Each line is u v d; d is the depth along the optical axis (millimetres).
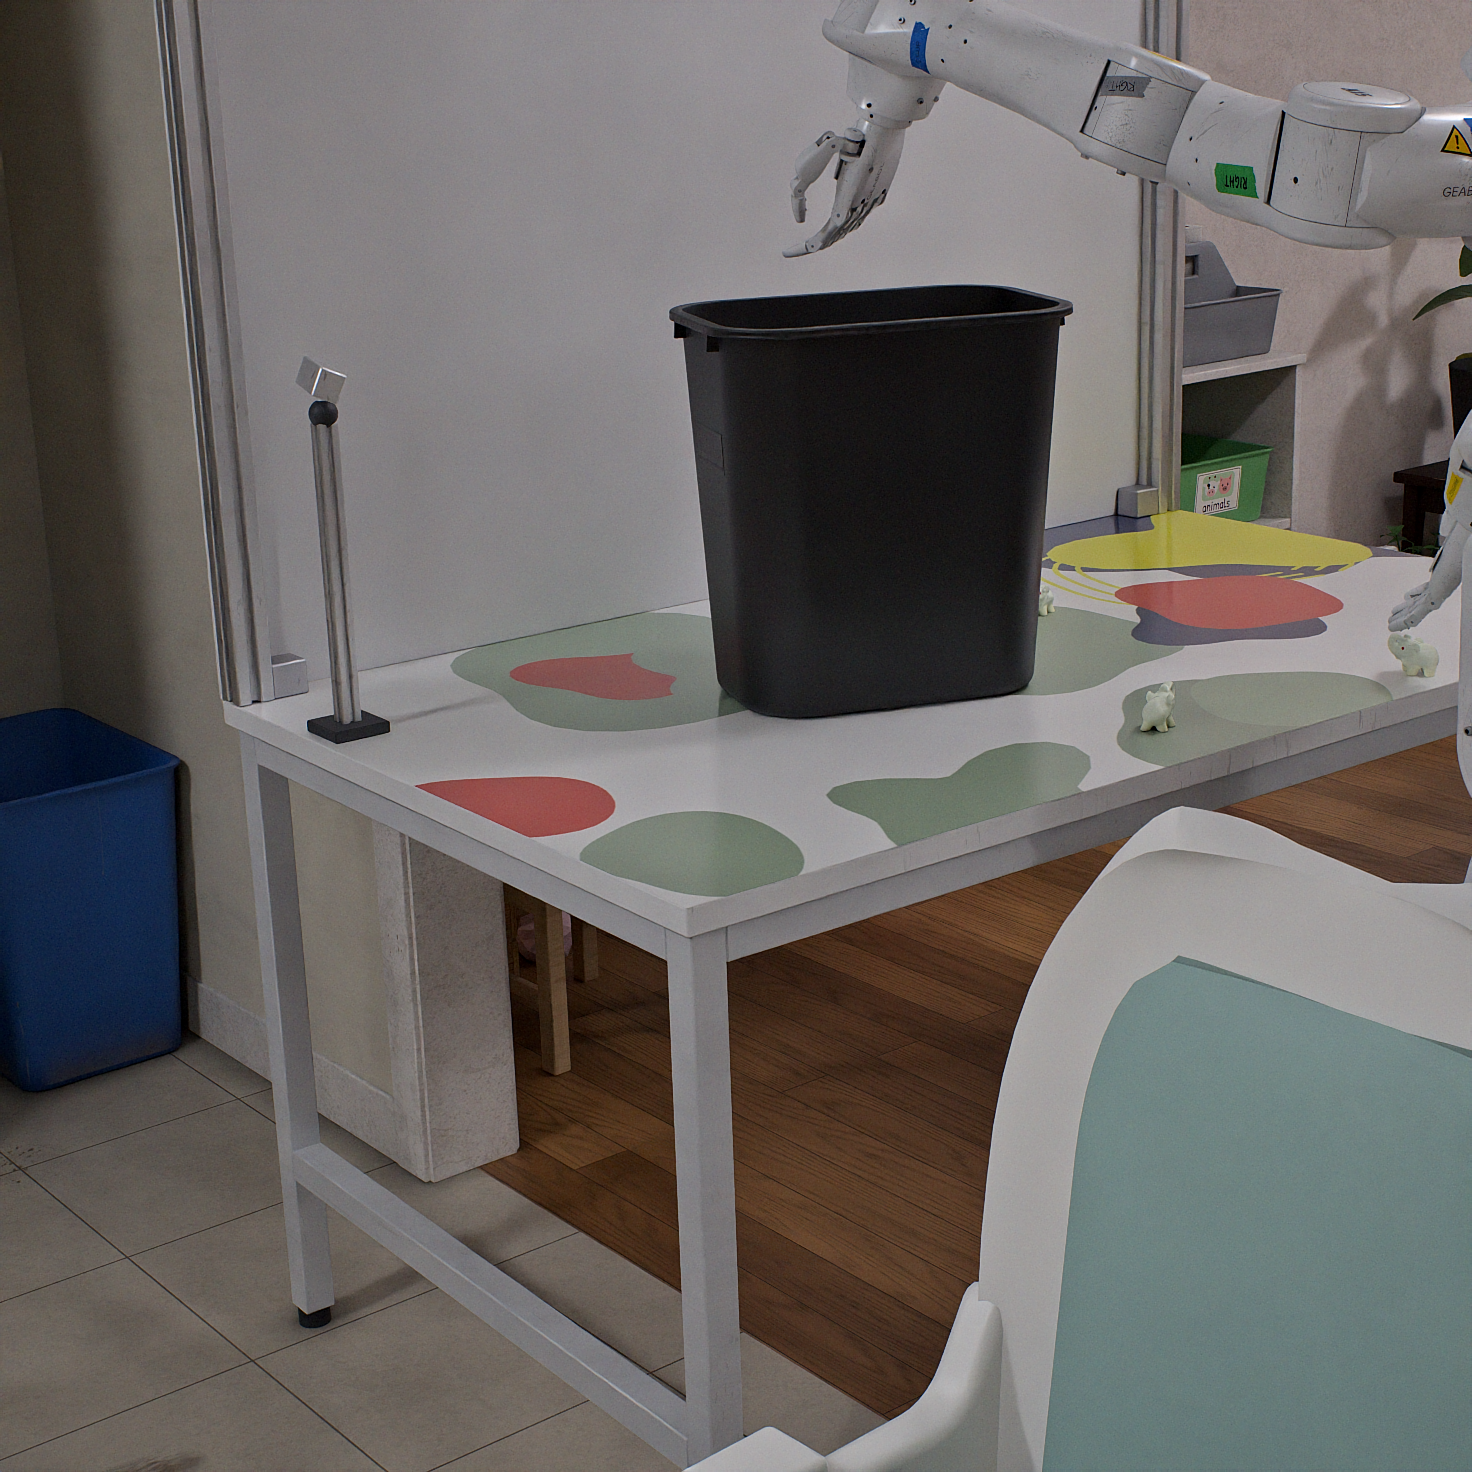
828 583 2347
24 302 3469
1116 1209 1169
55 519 3540
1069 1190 1196
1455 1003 1037
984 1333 1229
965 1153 3070
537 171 2624
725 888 1949
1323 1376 1092
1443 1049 1038
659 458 2800
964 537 2374
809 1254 2837
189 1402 2578
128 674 3451
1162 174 2000
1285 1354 1106
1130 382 3231
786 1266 2812
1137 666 2540
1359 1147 1068
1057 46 2029
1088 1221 1184
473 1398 2568
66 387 3416
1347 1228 1076
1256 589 2843
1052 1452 1215
